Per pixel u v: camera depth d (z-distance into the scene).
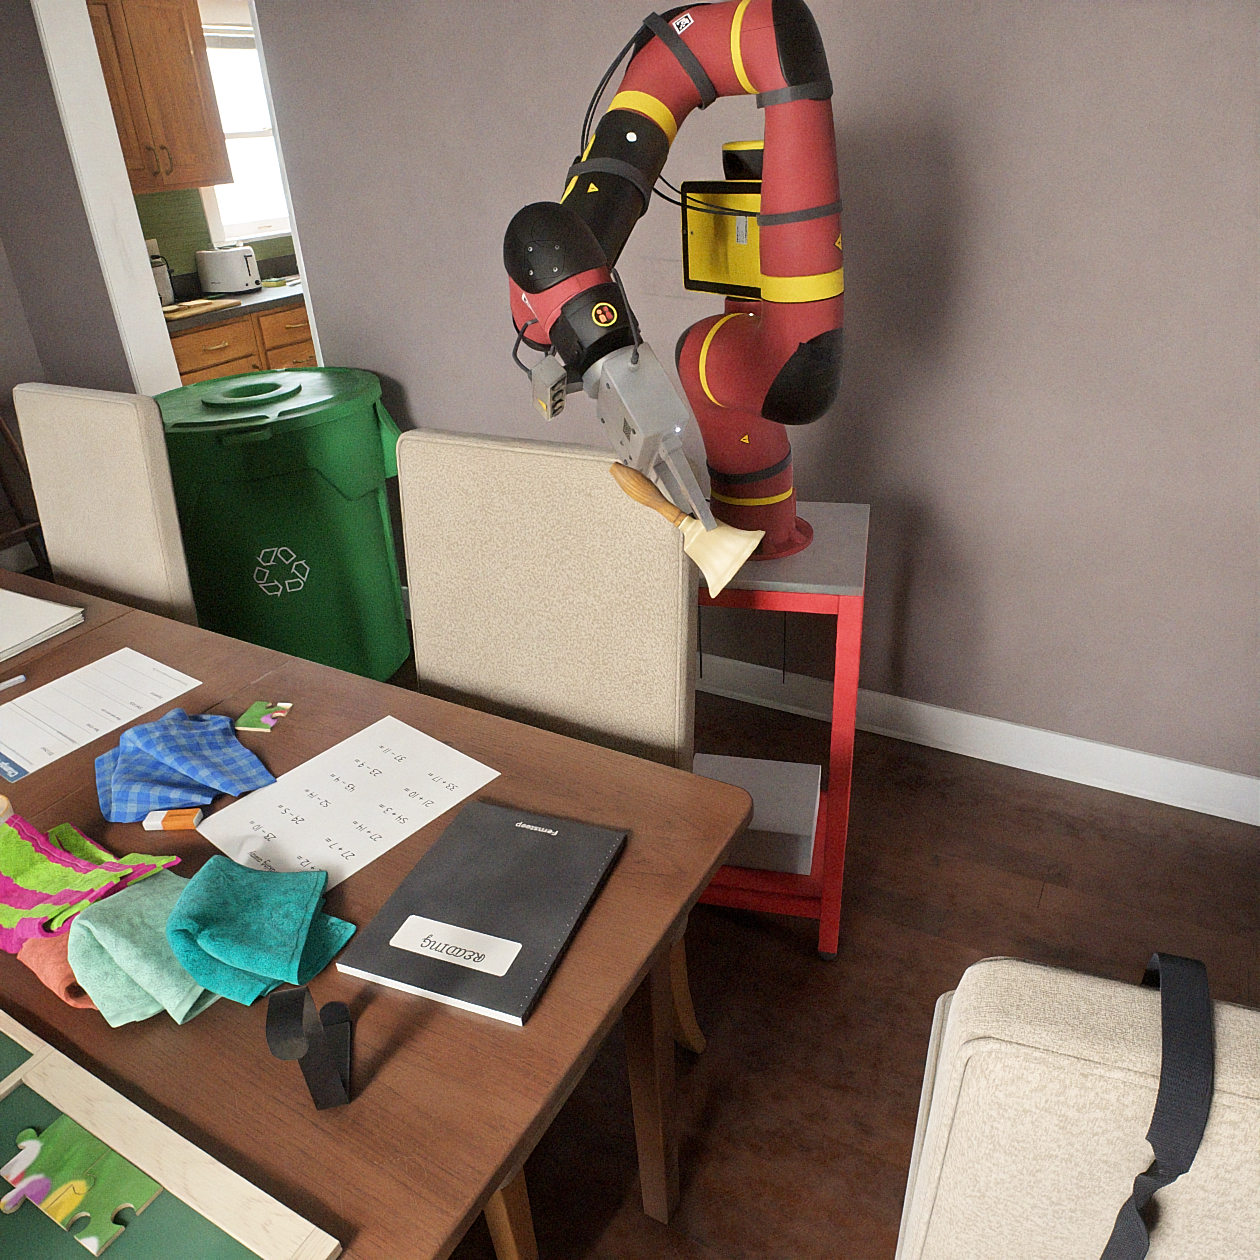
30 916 0.838
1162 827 2.041
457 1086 0.728
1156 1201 0.405
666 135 1.101
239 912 0.851
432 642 1.377
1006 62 1.655
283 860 0.976
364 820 1.029
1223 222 1.599
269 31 2.416
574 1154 1.453
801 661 2.477
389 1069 0.745
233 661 1.375
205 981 0.802
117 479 1.666
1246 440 1.734
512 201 2.291
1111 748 2.134
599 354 0.899
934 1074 1.038
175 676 1.342
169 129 3.607
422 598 1.357
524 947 0.840
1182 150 1.582
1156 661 2.007
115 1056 0.764
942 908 1.874
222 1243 0.617
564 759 1.113
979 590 2.142
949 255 1.855
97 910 0.804
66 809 1.072
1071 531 1.978
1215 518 1.822
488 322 2.491
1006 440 1.962
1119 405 1.821
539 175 2.223
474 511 1.255
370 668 2.724
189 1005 0.786
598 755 1.116
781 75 1.031
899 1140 1.442
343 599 2.577
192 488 2.311
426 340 2.624
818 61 1.038
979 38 1.658
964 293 1.873
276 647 2.556
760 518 1.497
